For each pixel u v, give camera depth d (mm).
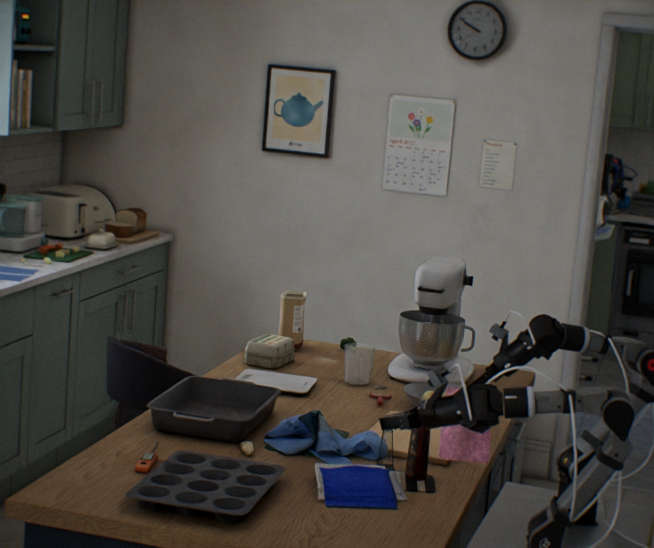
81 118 6009
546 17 5869
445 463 3244
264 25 6209
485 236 6079
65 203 5977
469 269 6120
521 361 2970
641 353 2992
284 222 6321
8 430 5106
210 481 2899
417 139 6090
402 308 6229
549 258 6017
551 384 6096
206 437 3289
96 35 6054
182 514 2772
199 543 2677
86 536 2776
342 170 6210
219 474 2975
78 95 5965
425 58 6035
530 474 6164
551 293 6037
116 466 3041
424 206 6133
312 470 3129
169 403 3455
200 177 6399
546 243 6011
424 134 6078
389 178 6150
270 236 6349
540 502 3154
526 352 2958
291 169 6274
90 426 5835
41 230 6024
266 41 6217
